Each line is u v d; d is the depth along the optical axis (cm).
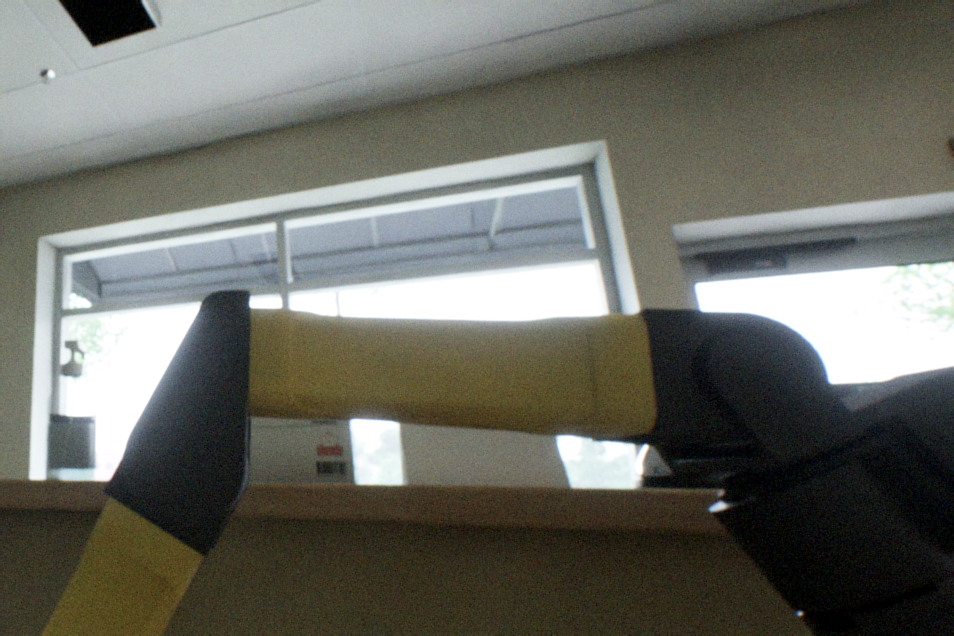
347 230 473.2
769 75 272.2
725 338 29.4
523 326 32.9
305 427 73.5
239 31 288.7
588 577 60.4
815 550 28.1
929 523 28.7
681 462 34.0
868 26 261.7
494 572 63.6
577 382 31.4
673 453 34.8
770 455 28.0
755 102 272.2
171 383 34.9
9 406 402.2
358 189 346.3
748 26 278.3
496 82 319.2
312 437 73.0
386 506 58.4
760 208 263.7
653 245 276.6
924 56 252.2
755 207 264.5
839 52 263.8
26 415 395.3
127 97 339.1
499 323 33.4
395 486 58.6
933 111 247.6
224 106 345.4
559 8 271.2
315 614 69.6
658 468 61.7
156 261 540.5
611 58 299.5
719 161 273.1
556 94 306.2
